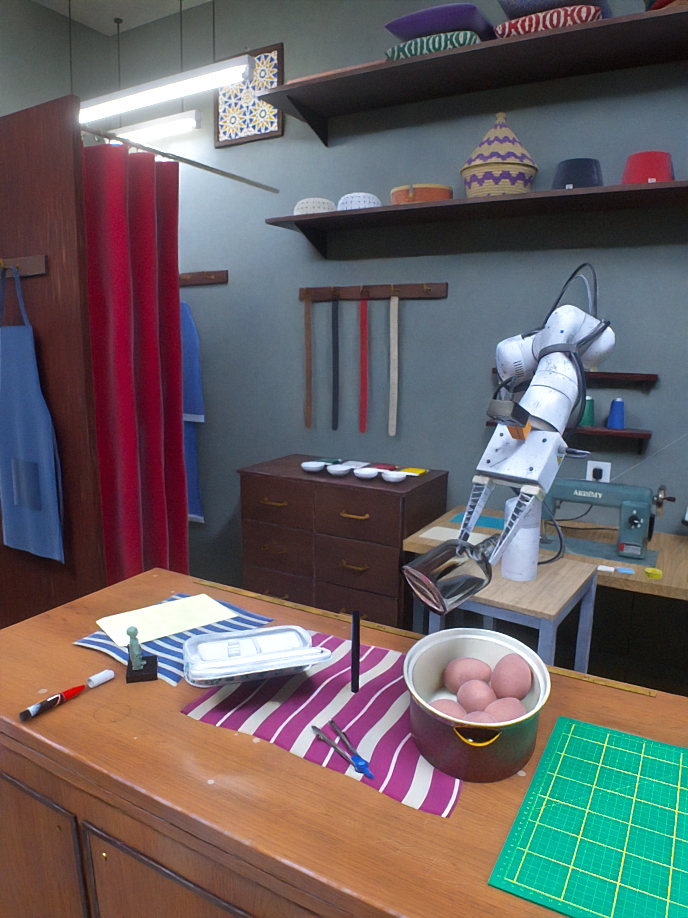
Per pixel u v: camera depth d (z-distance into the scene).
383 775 0.827
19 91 2.853
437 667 1.025
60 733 0.902
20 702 0.978
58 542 2.191
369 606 2.478
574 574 1.672
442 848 0.703
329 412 2.947
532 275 2.398
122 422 2.188
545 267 2.369
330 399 2.933
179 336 2.367
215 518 3.412
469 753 0.804
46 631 1.223
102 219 2.079
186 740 0.896
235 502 3.323
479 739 0.793
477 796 0.788
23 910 1.026
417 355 2.685
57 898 0.956
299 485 2.547
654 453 2.289
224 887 0.749
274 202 2.905
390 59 2.209
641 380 2.270
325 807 0.768
